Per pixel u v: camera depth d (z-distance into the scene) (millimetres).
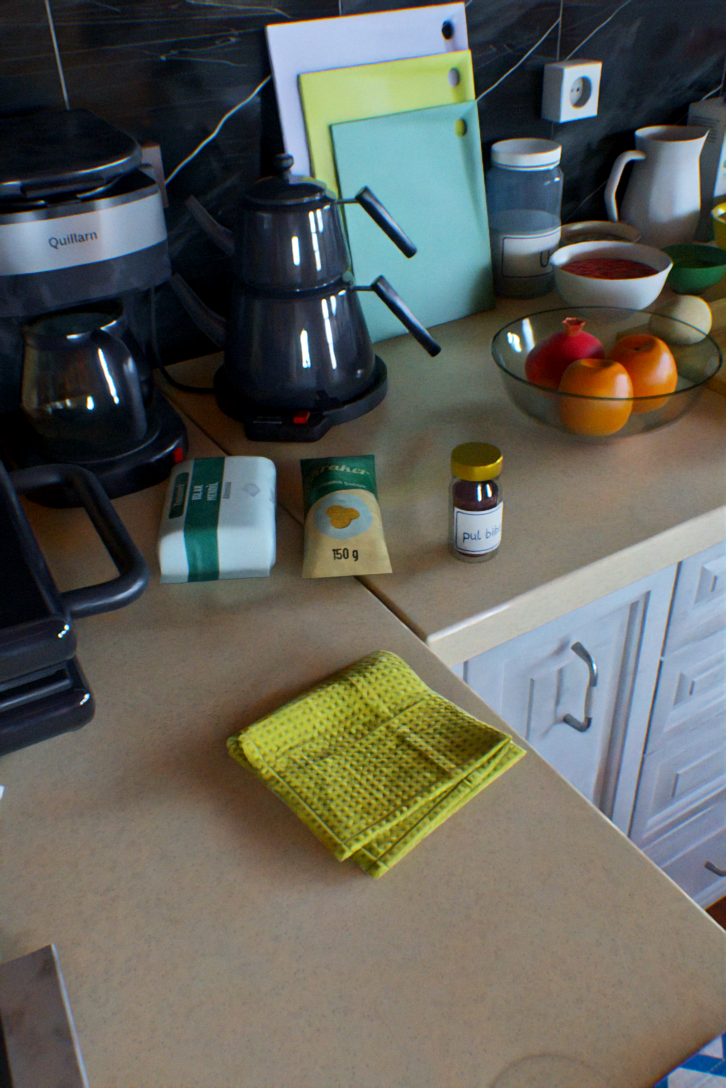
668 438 1005
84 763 665
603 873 577
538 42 1269
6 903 576
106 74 1012
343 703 683
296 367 1024
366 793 625
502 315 1296
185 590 822
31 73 975
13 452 950
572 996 516
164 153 1082
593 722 1006
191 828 616
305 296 1002
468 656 796
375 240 1190
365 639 761
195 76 1061
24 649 617
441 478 957
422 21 1157
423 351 1209
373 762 648
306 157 1132
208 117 1089
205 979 532
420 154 1188
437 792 621
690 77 1435
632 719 1046
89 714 669
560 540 862
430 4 1164
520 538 867
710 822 1319
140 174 853
